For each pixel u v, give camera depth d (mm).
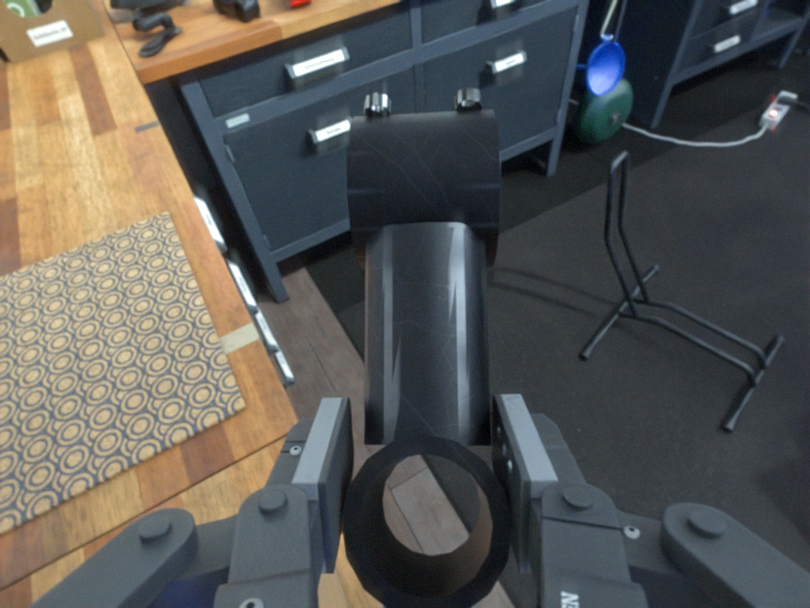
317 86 1216
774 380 1329
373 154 129
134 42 1058
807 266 1556
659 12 1826
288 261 1783
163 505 429
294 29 1070
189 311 560
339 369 1479
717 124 2060
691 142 1995
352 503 108
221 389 492
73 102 912
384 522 140
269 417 473
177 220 671
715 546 74
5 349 549
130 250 634
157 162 763
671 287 1552
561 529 79
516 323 1520
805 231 1647
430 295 123
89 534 419
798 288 1507
